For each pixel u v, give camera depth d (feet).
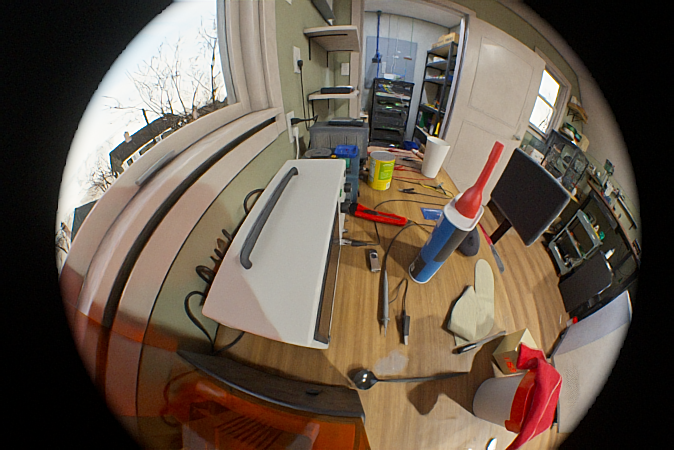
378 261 1.075
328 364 0.713
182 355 0.336
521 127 2.712
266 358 0.702
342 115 4.284
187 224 0.569
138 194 0.325
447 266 1.086
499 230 2.372
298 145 2.034
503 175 1.979
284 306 0.427
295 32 0.927
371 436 0.454
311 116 2.318
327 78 2.741
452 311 0.865
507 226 2.171
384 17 3.141
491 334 0.743
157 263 0.394
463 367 0.649
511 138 3.188
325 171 0.878
